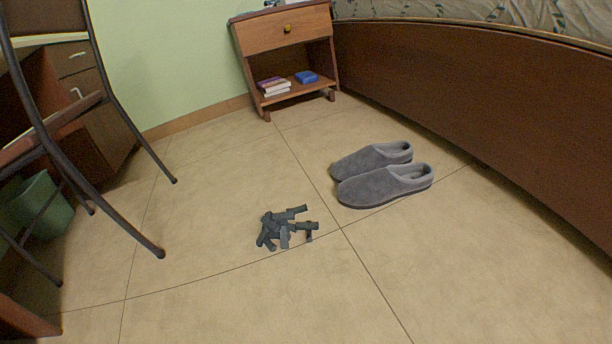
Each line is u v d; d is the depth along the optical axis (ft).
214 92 4.257
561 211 1.060
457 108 1.842
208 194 2.472
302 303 1.326
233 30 3.007
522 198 1.476
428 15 1.882
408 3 2.043
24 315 0.912
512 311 0.890
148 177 3.105
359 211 1.862
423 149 2.335
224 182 2.599
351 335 1.098
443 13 1.706
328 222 1.840
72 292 1.541
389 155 2.080
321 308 1.274
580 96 0.782
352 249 1.584
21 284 1.613
